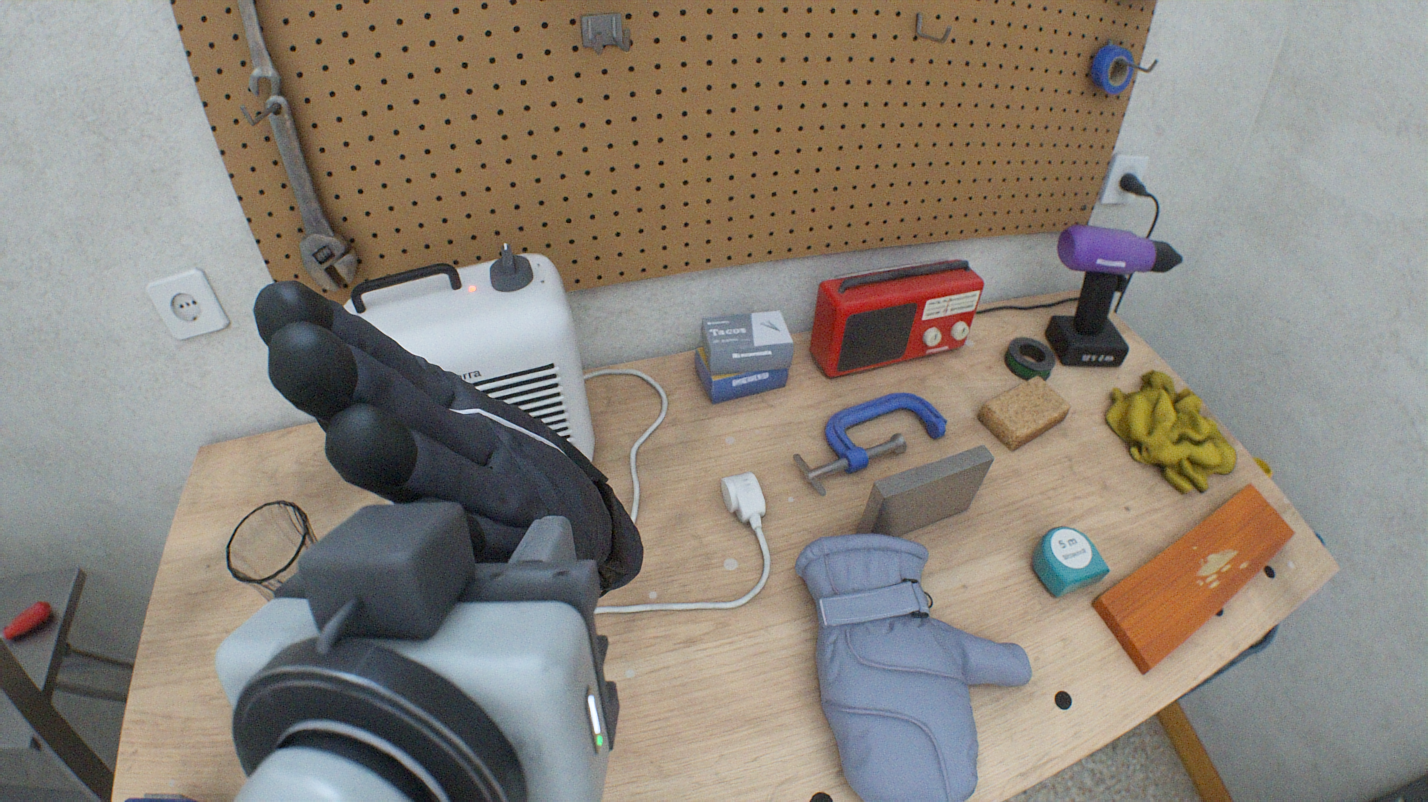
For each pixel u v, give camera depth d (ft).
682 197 2.085
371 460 0.533
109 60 1.195
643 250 2.194
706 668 1.625
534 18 1.542
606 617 1.737
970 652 1.495
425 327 1.549
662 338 2.594
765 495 2.057
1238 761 3.002
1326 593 2.434
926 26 1.822
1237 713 3.066
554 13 1.548
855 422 2.247
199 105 1.416
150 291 1.713
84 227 1.482
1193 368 3.383
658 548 1.910
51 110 1.191
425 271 1.593
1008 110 2.124
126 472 2.212
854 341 2.330
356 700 0.323
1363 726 2.058
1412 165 1.633
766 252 2.338
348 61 1.457
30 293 1.521
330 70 1.455
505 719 0.371
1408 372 1.872
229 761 1.311
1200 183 2.757
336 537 0.422
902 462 2.151
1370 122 1.796
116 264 1.619
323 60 1.428
